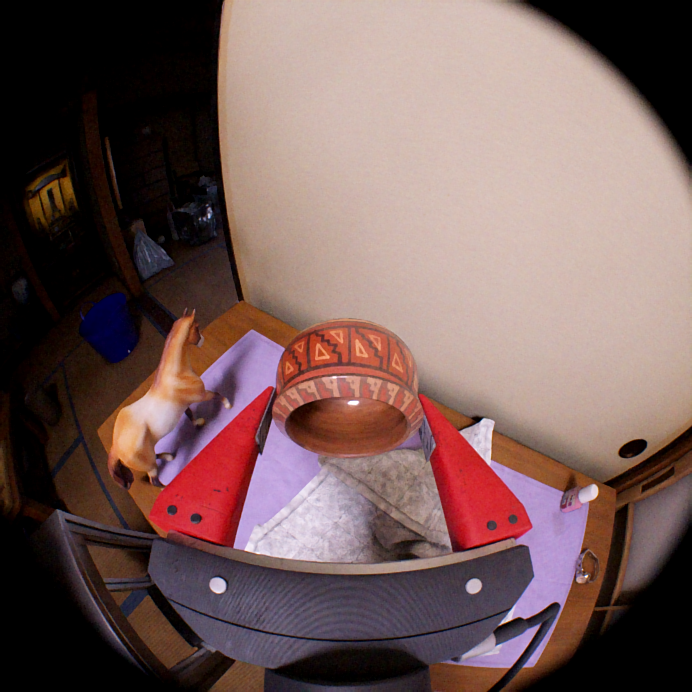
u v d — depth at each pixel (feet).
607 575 0.411
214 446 0.316
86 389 3.400
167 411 0.669
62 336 4.250
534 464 0.946
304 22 0.345
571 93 0.214
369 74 0.481
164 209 8.343
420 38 0.312
